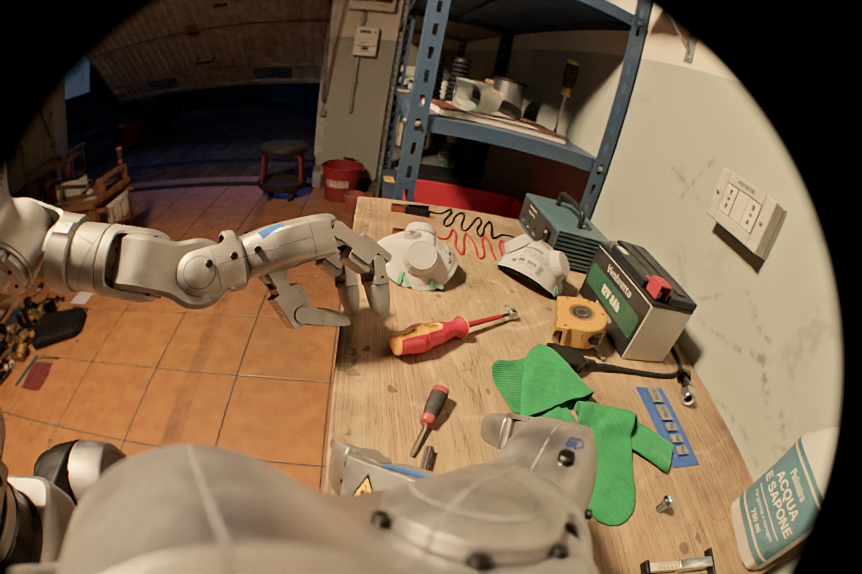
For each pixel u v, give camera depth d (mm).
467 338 437
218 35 2143
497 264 555
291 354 1438
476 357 416
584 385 380
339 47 1956
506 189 1324
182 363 1319
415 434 334
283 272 326
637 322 424
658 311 404
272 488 52
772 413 320
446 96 862
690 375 429
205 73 2653
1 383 1028
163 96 3984
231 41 2268
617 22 514
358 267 337
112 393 1158
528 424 151
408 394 365
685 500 309
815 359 252
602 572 254
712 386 440
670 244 534
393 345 388
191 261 264
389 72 2115
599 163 686
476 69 1685
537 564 58
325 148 2501
